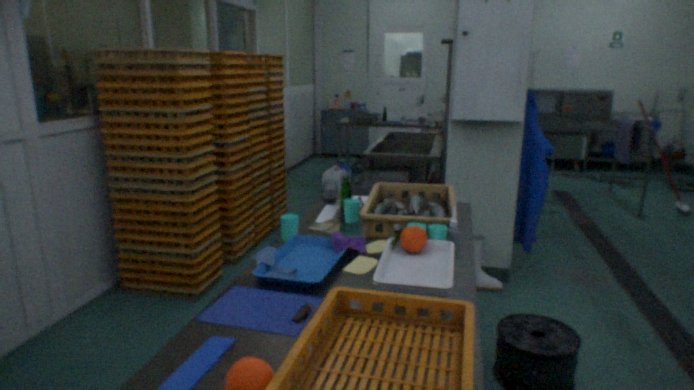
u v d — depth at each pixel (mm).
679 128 7764
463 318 1344
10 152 2705
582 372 2591
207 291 3488
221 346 1262
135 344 2828
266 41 6469
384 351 1242
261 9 6247
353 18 8389
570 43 7788
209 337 1312
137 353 2740
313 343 1211
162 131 3083
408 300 1371
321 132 8575
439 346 1276
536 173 3454
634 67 7683
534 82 8041
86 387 2450
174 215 3302
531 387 2368
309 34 8277
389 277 1612
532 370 2340
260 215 4414
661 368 2629
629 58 7667
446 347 1261
